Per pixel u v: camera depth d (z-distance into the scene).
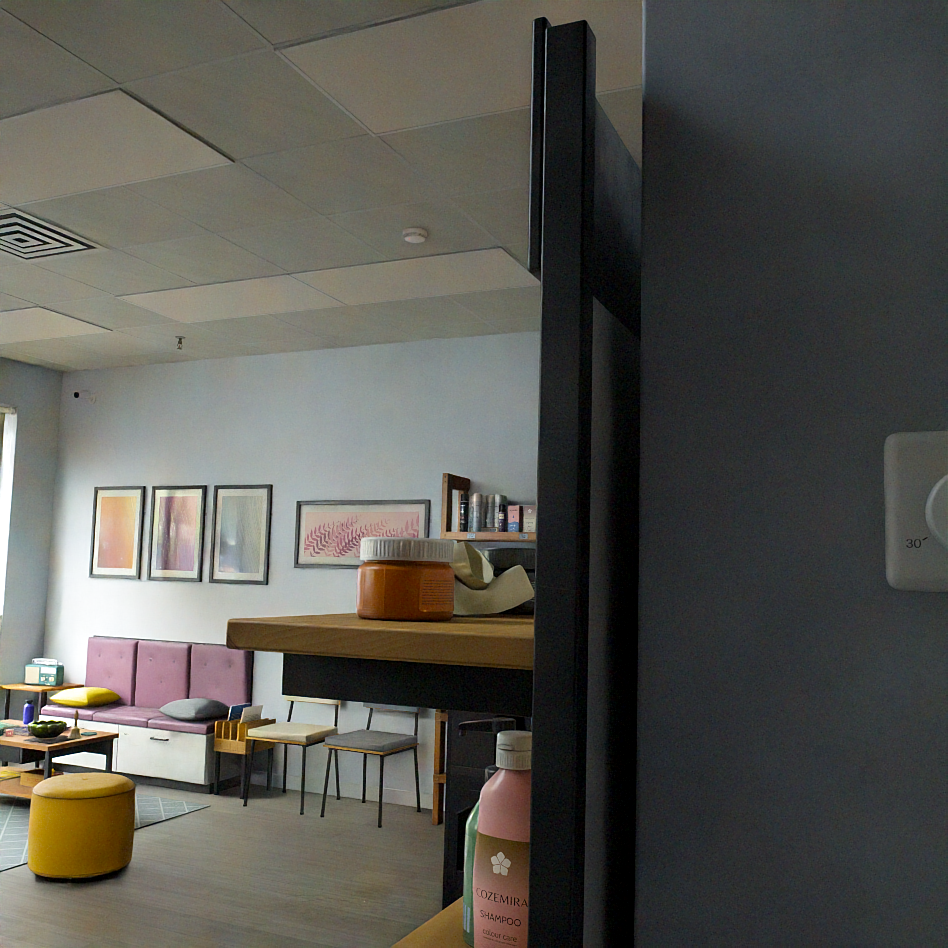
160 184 3.815
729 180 0.566
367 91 3.018
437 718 5.539
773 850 0.517
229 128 3.314
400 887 4.379
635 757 0.633
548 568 0.526
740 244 0.559
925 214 0.519
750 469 0.543
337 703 6.091
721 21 0.578
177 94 3.080
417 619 0.652
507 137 3.333
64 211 4.124
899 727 0.498
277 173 3.685
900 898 0.489
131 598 7.041
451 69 2.873
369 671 0.602
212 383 6.938
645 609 0.560
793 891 0.511
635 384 0.649
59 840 4.245
